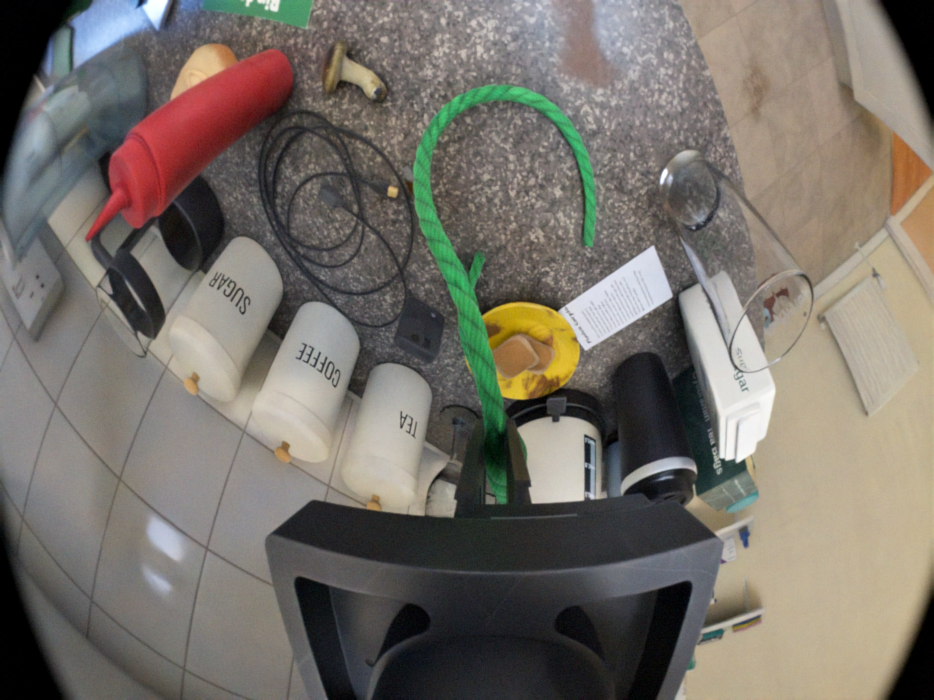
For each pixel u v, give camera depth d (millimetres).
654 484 274
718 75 656
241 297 278
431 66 190
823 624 445
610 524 57
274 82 167
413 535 57
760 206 915
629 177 228
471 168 246
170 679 132
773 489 989
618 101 188
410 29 170
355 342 396
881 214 504
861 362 646
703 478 295
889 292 505
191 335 219
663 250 267
